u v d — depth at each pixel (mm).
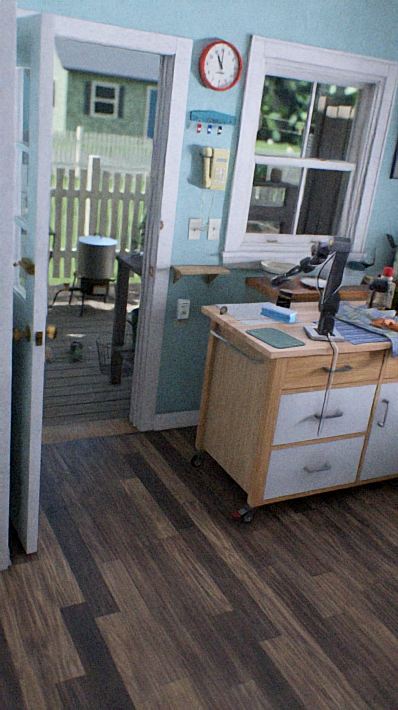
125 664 2274
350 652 2447
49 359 4742
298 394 2949
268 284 3717
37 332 2397
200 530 3037
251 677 2285
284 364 2842
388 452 3387
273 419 2929
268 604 2632
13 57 1991
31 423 2520
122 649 2333
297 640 2470
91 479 3331
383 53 3711
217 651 2375
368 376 3115
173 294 3652
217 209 3586
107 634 2390
